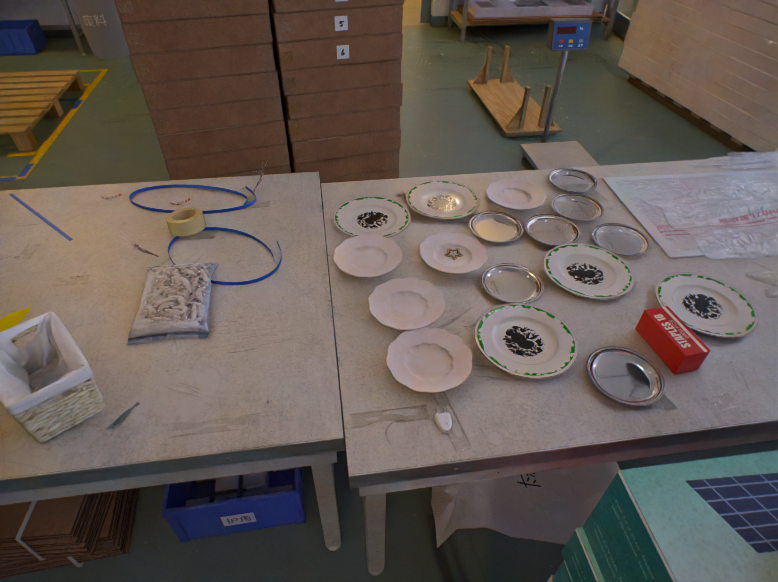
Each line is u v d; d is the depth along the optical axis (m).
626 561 0.574
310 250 1.572
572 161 3.345
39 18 5.368
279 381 1.194
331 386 1.185
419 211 1.702
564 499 1.671
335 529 1.490
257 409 1.135
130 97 4.301
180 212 1.636
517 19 5.465
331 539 1.534
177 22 2.100
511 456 1.063
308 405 1.145
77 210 1.720
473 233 1.624
